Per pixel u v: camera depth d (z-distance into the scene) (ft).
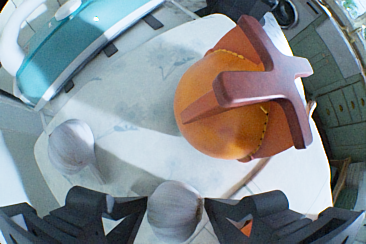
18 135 0.652
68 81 0.476
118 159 0.447
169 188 0.345
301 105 0.174
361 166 2.166
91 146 0.361
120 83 0.478
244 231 0.315
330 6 1.642
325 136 4.469
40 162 0.370
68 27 0.304
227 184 0.499
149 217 0.298
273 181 0.525
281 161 0.542
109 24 0.450
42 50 0.269
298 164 0.564
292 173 0.551
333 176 3.523
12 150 0.497
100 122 0.450
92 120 0.445
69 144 0.263
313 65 3.336
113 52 0.541
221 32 0.583
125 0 0.411
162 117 0.490
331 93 3.215
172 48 0.529
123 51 0.561
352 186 2.338
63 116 0.421
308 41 2.914
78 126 0.320
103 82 0.467
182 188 0.349
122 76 0.482
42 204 0.597
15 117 0.658
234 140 0.270
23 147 0.683
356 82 1.931
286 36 3.613
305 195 0.559
